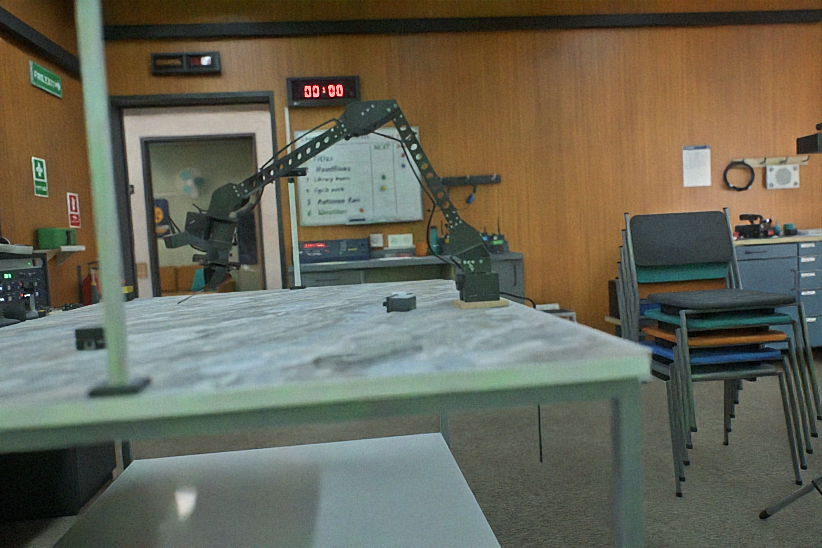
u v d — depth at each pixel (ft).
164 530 6.041
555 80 14.903
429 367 2.809
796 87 15.508
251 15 14.133
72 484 8.298
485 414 11.922
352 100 14.254
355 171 14.506
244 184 5.193
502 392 2.763
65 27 13.045
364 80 14.463
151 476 7.513
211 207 5.160
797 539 6.676
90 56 2.565
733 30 15.263
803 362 7.787
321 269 12.945
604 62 14.994
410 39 14.512
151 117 19.051
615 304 14.261
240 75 14.185
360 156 14.498
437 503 6.307
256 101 14.739
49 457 8.249
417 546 5.453
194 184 30.444
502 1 14.670
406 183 14.639
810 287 13.739
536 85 14.865
